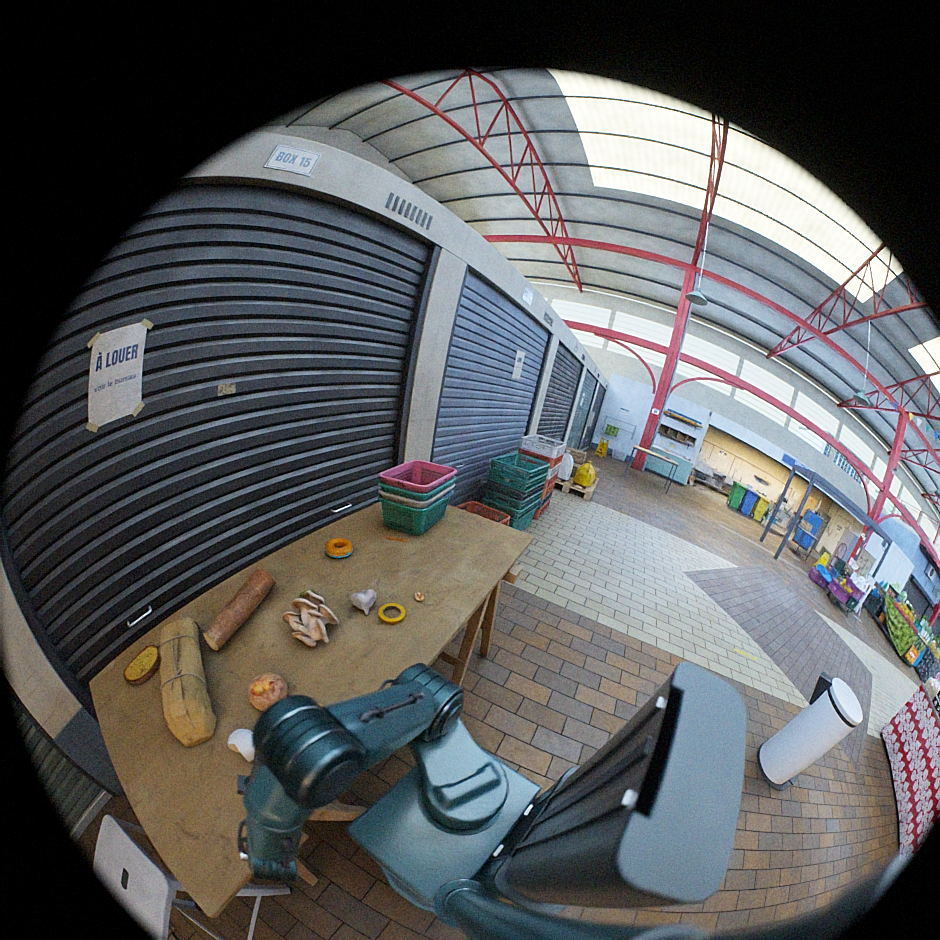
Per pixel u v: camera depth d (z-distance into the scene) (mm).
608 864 107
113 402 272
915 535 4384
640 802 270
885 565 5582
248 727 428
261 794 172
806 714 1024
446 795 351
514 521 2789
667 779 142
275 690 490
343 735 229
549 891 161
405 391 1503
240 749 358
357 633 714
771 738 1253
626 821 122
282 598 736
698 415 7859
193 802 248
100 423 254
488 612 1409
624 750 222
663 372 6909
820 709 925
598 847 126
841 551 7107
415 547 1092
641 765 165
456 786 365
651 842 108
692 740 167
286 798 179
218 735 383
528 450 3076
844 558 6926
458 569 1034
